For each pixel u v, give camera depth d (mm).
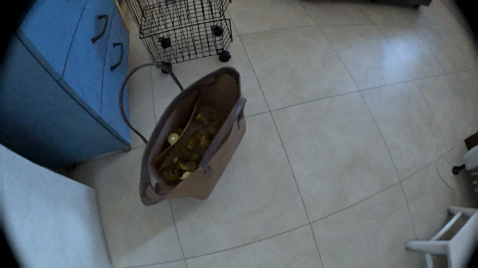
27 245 302
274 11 1131
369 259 683
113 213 740
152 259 687
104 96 577
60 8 327
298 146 844
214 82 708
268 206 765
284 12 1131
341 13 1160
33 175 411
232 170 810
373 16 1182
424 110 922
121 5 1011
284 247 713
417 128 882
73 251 480
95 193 743
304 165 818
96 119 536
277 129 868
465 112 938
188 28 1074
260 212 758
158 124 613
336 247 708
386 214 744
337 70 982
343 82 957
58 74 342
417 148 845
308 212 756
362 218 743
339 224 738
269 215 754
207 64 979
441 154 834
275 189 786
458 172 754
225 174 804
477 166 643
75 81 413
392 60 1034
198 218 747
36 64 285
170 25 1088
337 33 1082
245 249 711
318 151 837
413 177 796
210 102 869
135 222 733
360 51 1040
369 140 856
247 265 691
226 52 950
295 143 848
